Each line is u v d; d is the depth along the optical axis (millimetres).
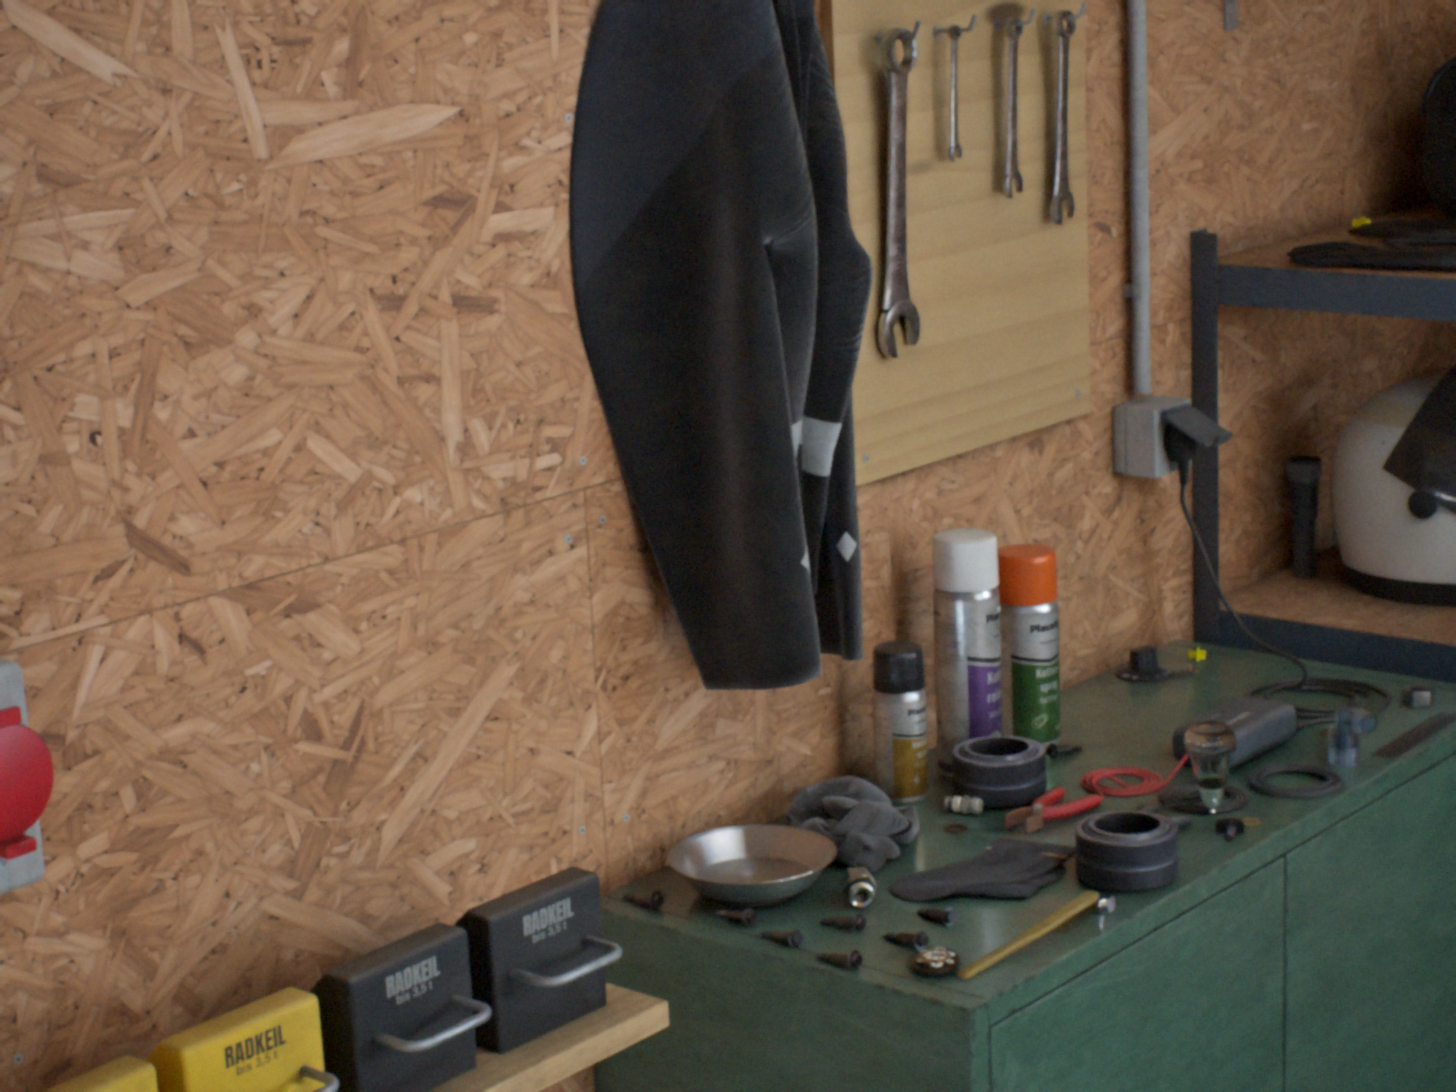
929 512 2770
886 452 2676
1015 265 2807
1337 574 3299
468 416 2259
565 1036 2106
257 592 2108
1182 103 3045
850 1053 2264
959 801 2614
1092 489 2997
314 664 2162
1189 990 2434
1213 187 3116
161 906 2072
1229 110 3124
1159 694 2962
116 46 1948
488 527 2292
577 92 2311
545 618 2358
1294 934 2575
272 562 2116
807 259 2343
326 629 2167
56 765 1982
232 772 2110
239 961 2138
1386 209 3443
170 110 1991
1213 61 3085
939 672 2707
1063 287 2879
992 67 2736
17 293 1909
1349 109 3340
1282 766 2688
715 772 2558
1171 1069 2427
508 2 2237
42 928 1989
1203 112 3081
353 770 2207
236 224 2050
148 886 2060
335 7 2098
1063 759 2763
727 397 2364
